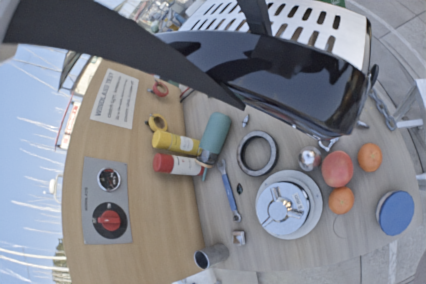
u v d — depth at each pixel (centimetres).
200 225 55.5
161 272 35.1
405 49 35.7
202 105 69.1
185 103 80.3
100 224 30.0
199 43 5.2
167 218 47.4
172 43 6.2
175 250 42.9
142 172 48.7
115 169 41.5
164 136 50.7
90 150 37.4
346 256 20.5
